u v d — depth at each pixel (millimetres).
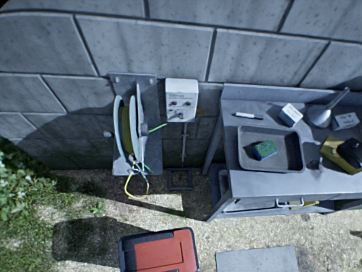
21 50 663
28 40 635
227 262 1548
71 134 1132
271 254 1616
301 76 867
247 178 822
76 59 712
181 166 1683
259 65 798
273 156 865
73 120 1021
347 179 897
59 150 1281
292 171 817
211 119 1111
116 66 752
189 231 1081
